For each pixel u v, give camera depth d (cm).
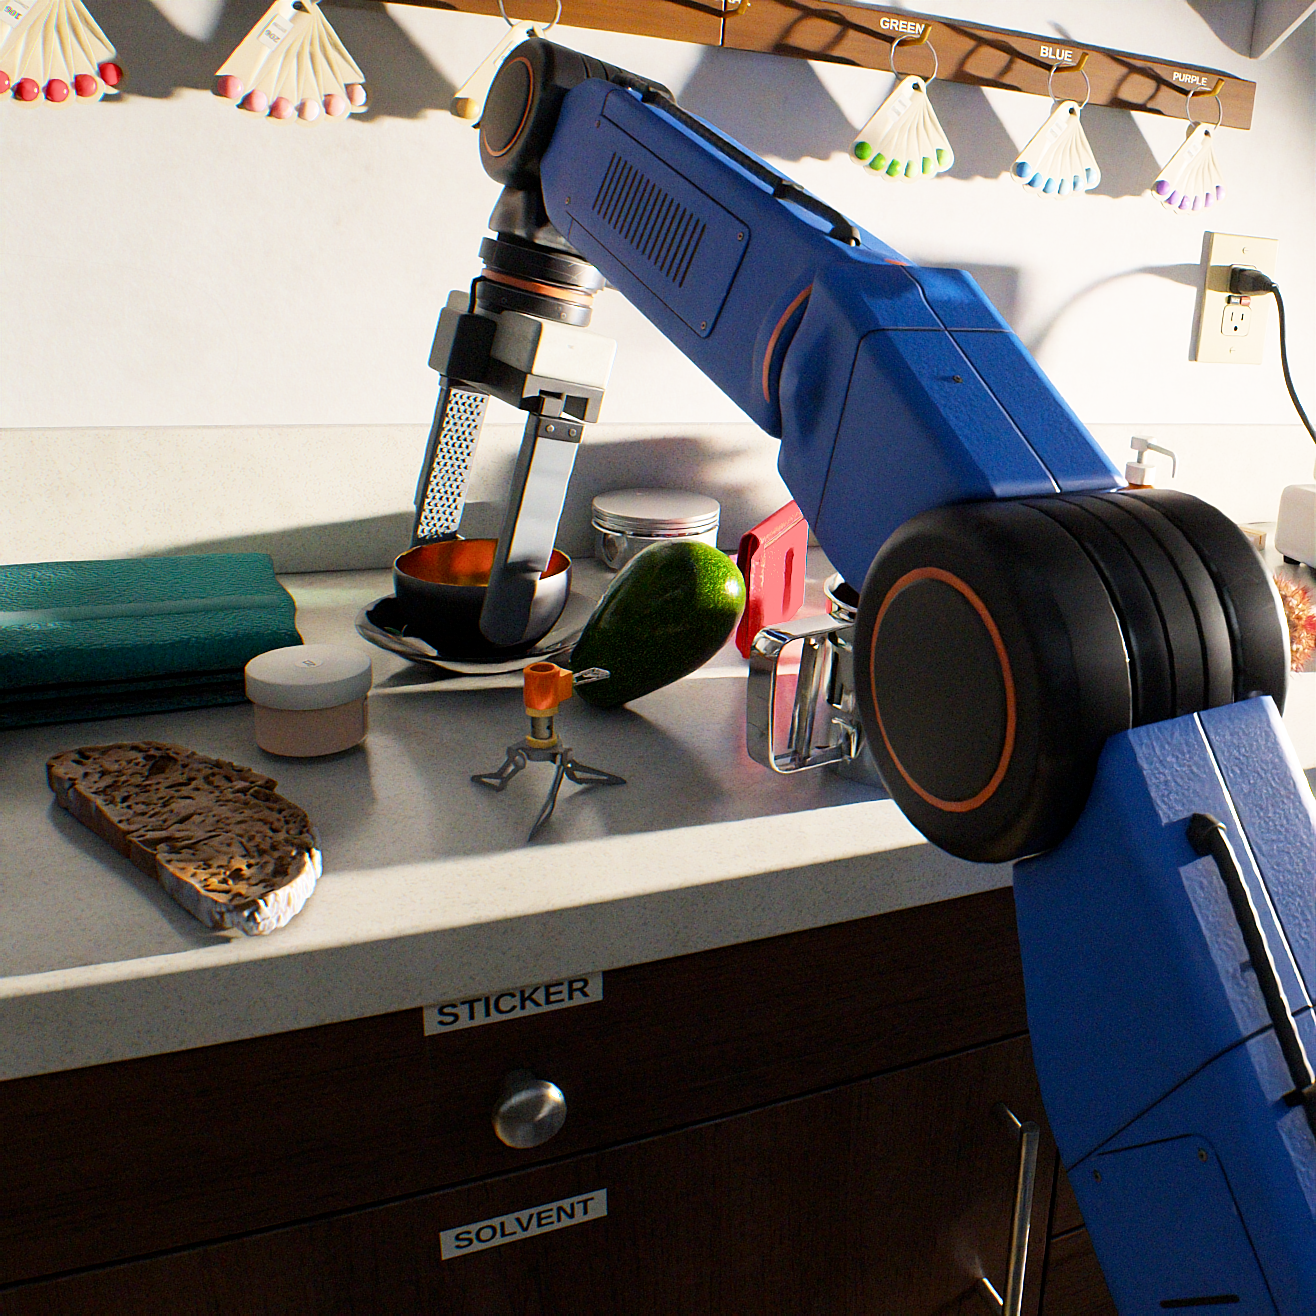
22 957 45.4
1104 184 120.0
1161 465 129.7
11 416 76.9
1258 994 41.2
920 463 48.0
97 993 45.3
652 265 61.8
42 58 70.5
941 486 47.3
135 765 57.4
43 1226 47.5
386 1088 55.0
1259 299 133.2
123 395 80.5
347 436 87.8
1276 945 42.5
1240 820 43.9
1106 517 46.4
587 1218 62.3
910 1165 73.5
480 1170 58.4
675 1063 63.1
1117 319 124.6
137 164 77.8
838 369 51.3
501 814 61.8
